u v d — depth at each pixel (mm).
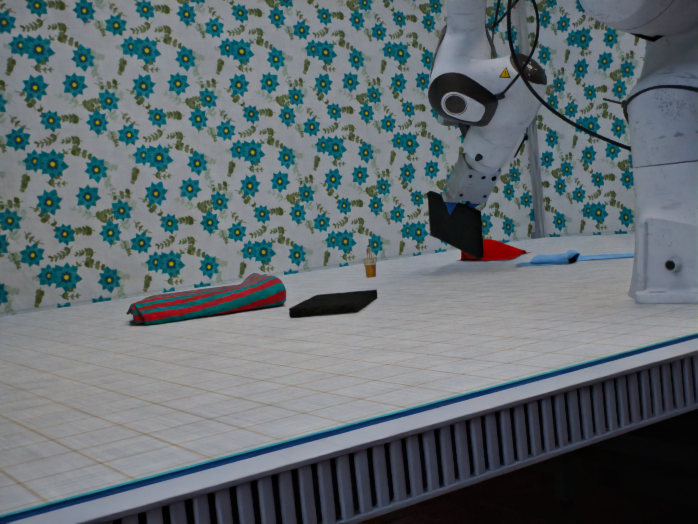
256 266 2001
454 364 729
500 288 1272
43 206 1748
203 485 475
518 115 1470
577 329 841
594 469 2622
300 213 2065
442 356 772
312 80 2087
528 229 2461
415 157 2250
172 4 1899
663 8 928
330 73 2115
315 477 514
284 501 500
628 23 940
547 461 2786
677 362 690
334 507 518
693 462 2122
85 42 1797
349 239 2138
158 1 1882
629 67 2194
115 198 1826
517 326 898
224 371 811
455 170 1614
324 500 514
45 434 626
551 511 2461
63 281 1767
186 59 1915
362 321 1064
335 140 2120
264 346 942
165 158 1887
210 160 1943
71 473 515
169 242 1889
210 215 1941
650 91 980
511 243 2349
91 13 1804
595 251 1775
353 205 2146
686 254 954
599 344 751
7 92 1713
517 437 599
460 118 1480
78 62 1789
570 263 1561
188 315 1275
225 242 1960
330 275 1873
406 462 550
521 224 2447
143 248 1858
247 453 522
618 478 2572
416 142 2252
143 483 487
